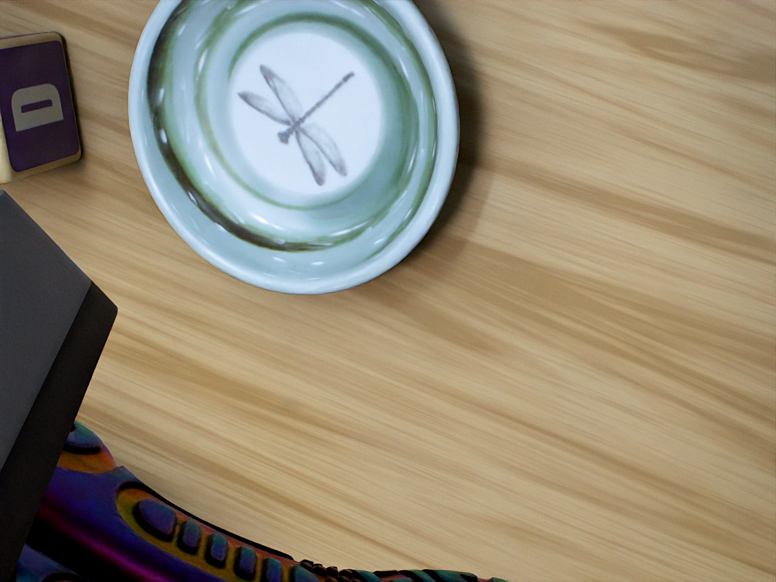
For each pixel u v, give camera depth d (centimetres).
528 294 35.2
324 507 39.6
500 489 37.3
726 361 33.8
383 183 34.7
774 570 35.0
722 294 33.3
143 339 40.2
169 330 39.7
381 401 37.8
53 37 37.5
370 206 35.0
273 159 35.8
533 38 33.1
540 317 35.3
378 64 33.8
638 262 33.9
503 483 37.2
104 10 37.3
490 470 37.2
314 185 35.6
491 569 38.2
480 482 37.4
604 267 34.2
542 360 35.6
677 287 33.7
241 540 7.6
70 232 40.0
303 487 39.7
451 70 34.1
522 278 35.1
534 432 36.4
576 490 36.4
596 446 35.8
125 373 40.8
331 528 39.7
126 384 40.9
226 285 38.5
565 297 34.9
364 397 38.0
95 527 6.9
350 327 37.5
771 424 33.9
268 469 39.9
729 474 34.7
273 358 38.7
